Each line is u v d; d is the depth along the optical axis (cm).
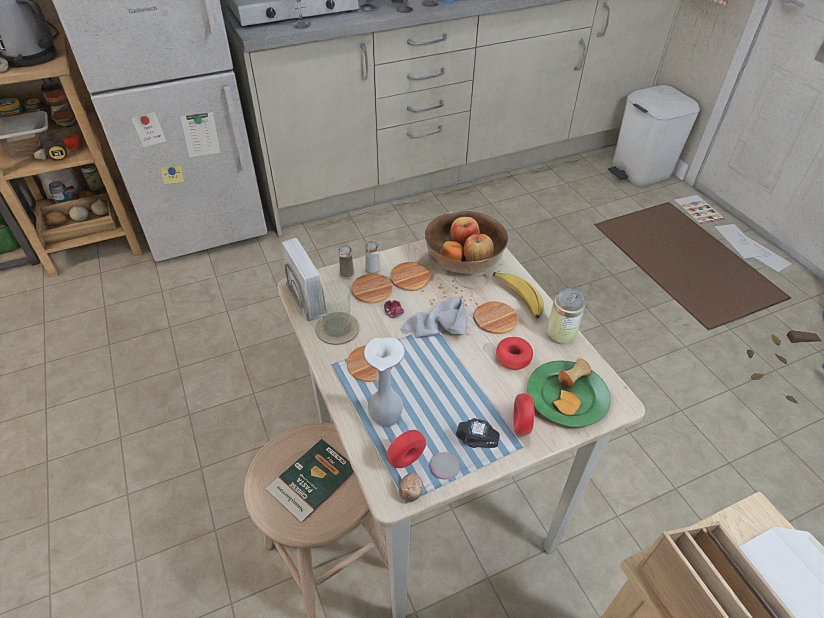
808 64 238.6
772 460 197.2
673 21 290.1
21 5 197.9
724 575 88.0
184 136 227.0
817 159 246.1
